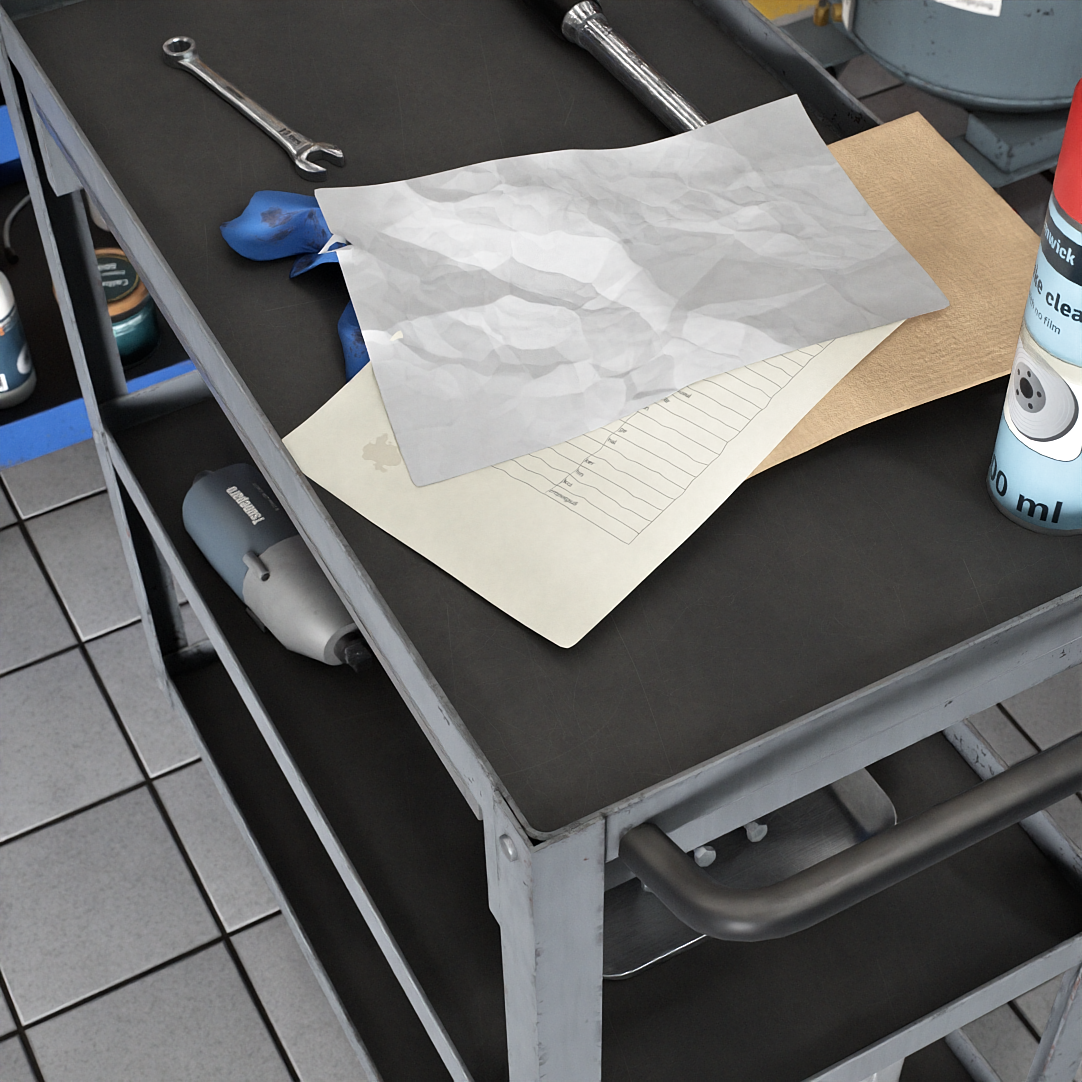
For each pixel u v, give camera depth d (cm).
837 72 250.4
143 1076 168.5
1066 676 196.5
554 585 93.3
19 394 203.6
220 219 113.8
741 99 121.0
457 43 125.6
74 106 121.6
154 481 152.6
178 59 123.6
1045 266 86.5
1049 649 91.8
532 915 84.1
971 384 98.8
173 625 176.0
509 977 92.7
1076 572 94.5
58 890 181.3
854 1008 121.0
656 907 125.2
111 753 191.8
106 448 153.5
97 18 128.2
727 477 95.9
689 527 94.4
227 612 143.4
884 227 107.3
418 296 105.5
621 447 98.3
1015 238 106.3
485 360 103.7
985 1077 150.3
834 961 123.2
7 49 126.0
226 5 129.0
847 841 128.3
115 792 188.8
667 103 117.0
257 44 125.9
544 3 124.2
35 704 196.0
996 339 100.6
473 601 93.8
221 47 125.7
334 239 106.1
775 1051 119.1
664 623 92.7
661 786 82.7
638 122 119.6
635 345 102.4
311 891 164.3
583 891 84.7
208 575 145.9
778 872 126.8
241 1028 171.5
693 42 125.3
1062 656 102.3
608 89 122.0
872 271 104.0
